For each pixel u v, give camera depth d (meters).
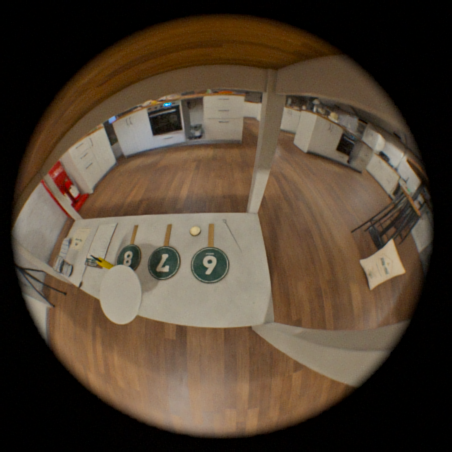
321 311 0.512
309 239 0.826
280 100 0.238
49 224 0.619
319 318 0.488
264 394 0.229
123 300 0.313
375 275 0.450
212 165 1.436
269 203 1.043
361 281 0.557
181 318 0.385
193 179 1.258
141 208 1.027
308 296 0.587
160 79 0.179
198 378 0.325
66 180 0.800
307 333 0.157
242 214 0.684
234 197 1.083
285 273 0.691
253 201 0.619
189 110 1.774
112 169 1.724
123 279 0.360
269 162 0.439
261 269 0.505
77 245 0.535
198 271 0.497
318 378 0.208
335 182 1.387
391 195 1.427
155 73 0.148
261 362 0.384
